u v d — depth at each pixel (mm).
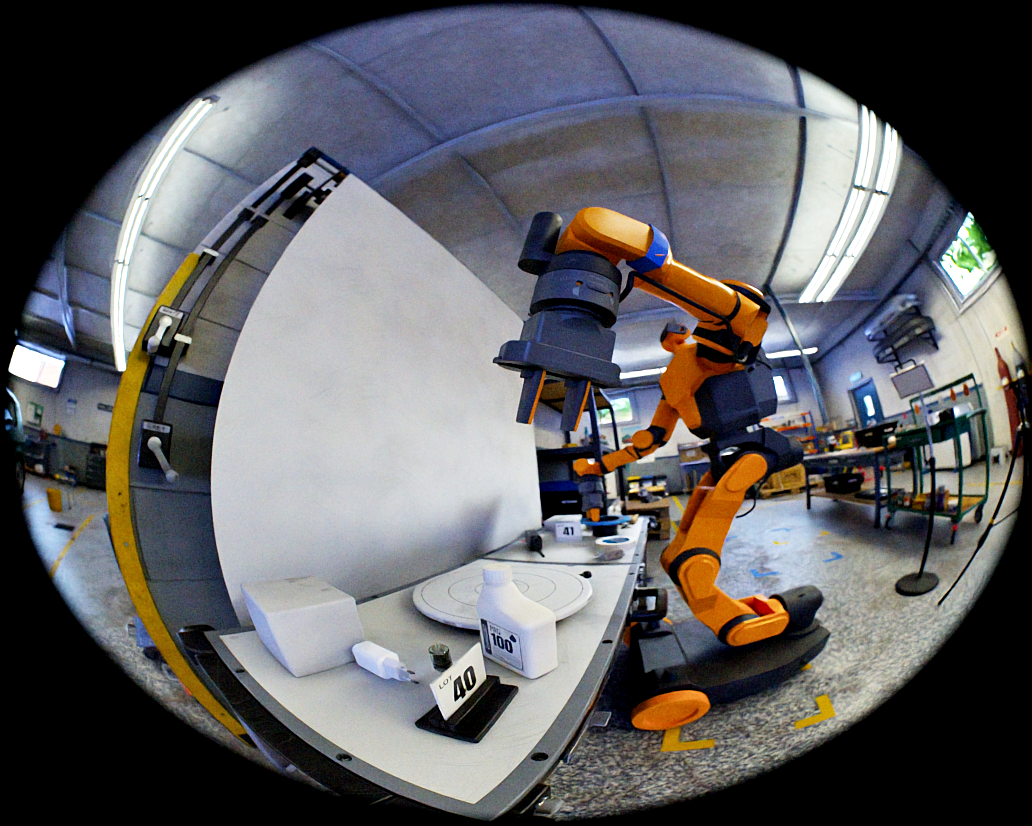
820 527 1646
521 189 1956
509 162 1620
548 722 115
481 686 160
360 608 361
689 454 6528
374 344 641
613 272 265
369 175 1547
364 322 617
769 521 2368
